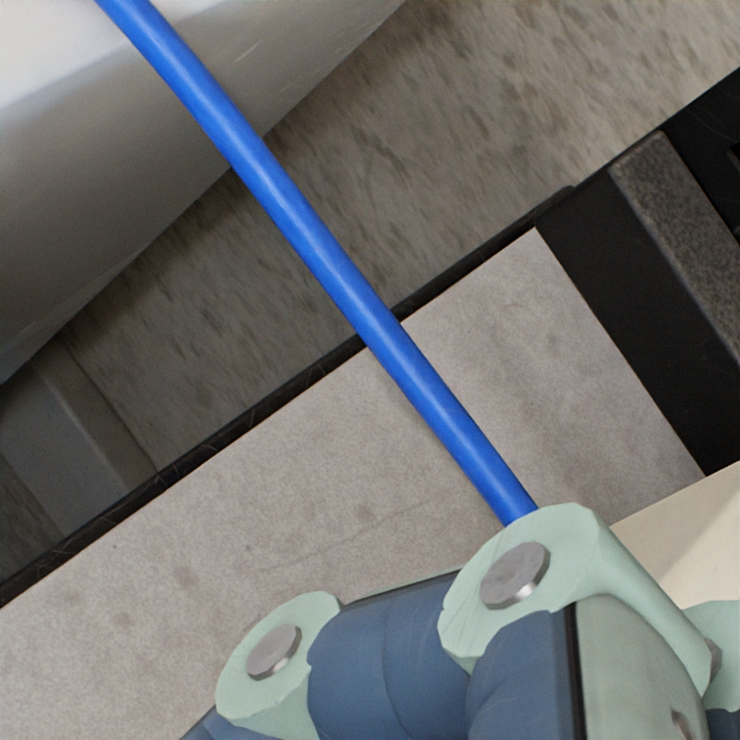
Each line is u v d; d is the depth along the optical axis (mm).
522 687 110
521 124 671
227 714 133
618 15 625
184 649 384
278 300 792
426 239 727
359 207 737
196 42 412
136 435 899
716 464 486
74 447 895
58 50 358
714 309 463
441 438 384
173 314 836
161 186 567
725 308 466
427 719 123
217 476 401
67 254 568
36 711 361
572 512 120
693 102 463
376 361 436
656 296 467
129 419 896
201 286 815
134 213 581
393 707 125
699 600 358
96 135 433
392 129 707
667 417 487
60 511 931
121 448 894
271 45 474
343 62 703
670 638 119
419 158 707
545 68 652
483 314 461
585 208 465
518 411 459
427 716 123
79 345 887
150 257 824
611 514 468
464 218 710
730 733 123
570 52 643
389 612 127
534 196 685
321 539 412
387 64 691
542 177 679
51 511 936
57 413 888
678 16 612
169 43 364
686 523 383
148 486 391
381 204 730
